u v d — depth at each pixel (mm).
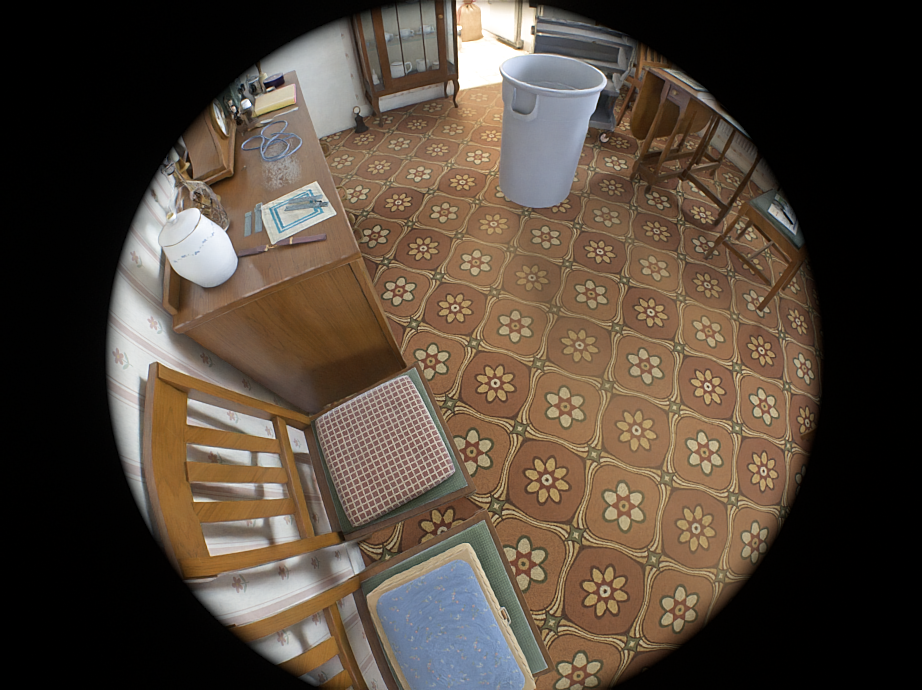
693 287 1641
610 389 1397
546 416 1351
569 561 1105
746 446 1257
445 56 2111
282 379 947
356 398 899
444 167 2134
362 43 1824
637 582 1059
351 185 2079
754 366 1425
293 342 831
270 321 731
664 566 1076
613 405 1364
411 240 1824
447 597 574
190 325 613
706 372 1419
